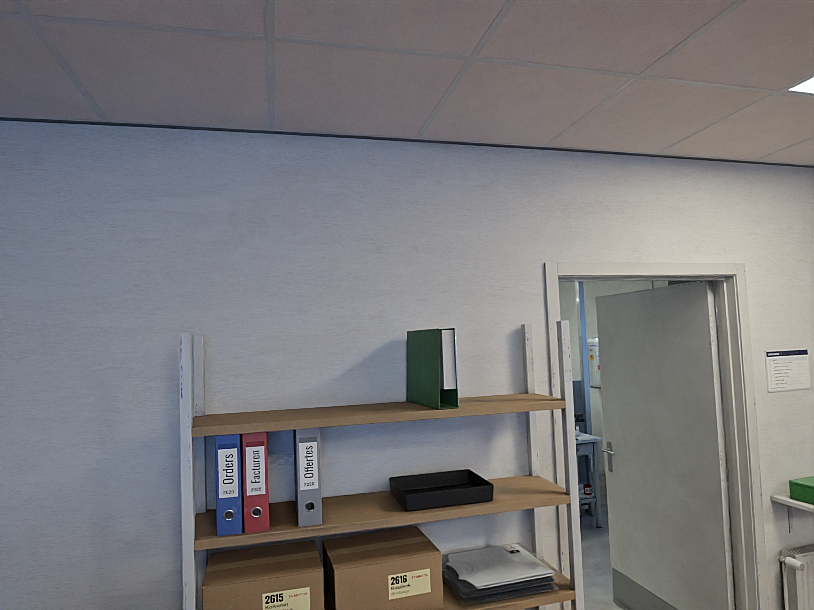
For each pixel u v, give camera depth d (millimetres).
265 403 2012
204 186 2015
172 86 1675
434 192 2245
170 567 1887
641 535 3243
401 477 2061
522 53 1565
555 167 2399
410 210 2213
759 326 2623
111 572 1839
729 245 2613
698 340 2775
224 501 1646
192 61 1534
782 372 2634
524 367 2253
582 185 2428
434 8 1335
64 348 1856
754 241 2655
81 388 1860
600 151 2439
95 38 1396
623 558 3418
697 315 2779
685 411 2874
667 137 2284
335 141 2155
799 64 1674
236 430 1652
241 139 2062
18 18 1290
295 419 1720
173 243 1972
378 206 2180
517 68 1652
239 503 1657
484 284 2270
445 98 1837
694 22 1430
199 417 1858
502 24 1415
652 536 3146
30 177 1868
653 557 3140
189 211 1995
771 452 2585
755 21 1431
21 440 1801
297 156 2112
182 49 1469
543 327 2325
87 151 1921
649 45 1542
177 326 1955
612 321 3491
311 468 1719
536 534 2186
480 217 2289
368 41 1472
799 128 2223
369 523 1732
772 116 2088
